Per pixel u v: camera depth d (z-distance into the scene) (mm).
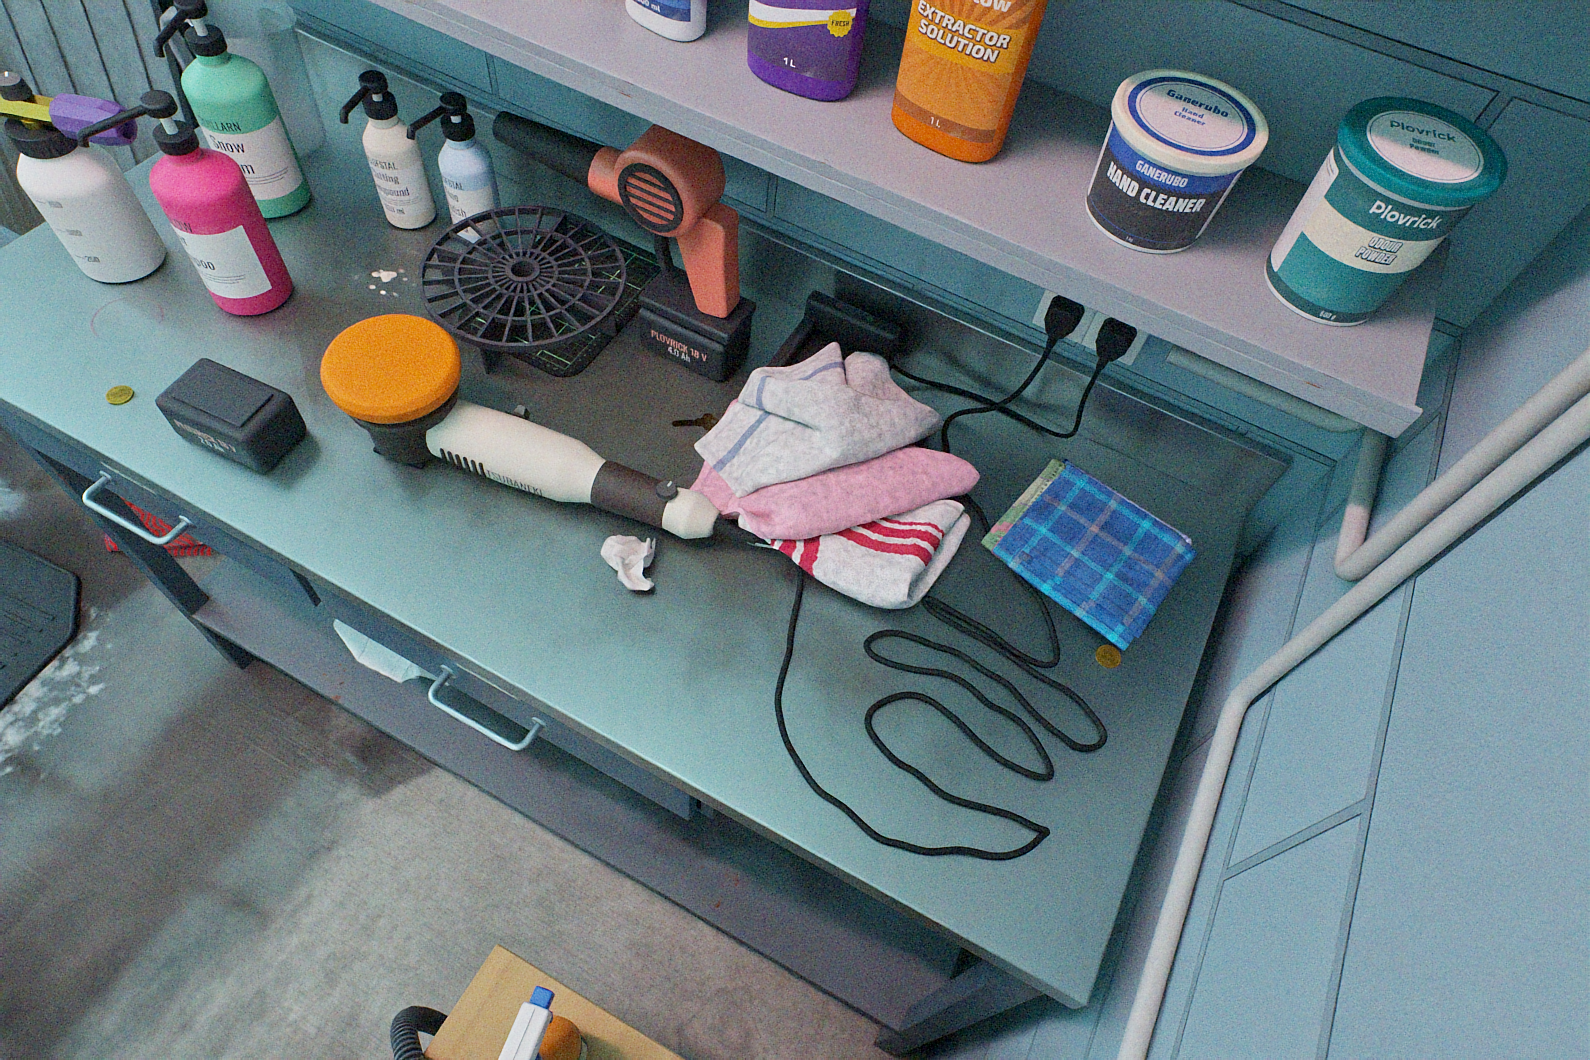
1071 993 825
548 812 1528
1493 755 522
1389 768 619
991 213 778
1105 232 775
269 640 1635
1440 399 844
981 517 1079
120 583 1904
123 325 1111
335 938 1604
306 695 1820
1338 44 757
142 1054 1494
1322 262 710
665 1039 1572
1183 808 970
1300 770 746
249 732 1772
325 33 1301
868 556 995
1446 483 692
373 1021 1545
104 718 1760
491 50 851
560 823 1521
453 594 970
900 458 1047
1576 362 593
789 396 1013
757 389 1054
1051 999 1085
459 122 1106
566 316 1100
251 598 1672
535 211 1192
